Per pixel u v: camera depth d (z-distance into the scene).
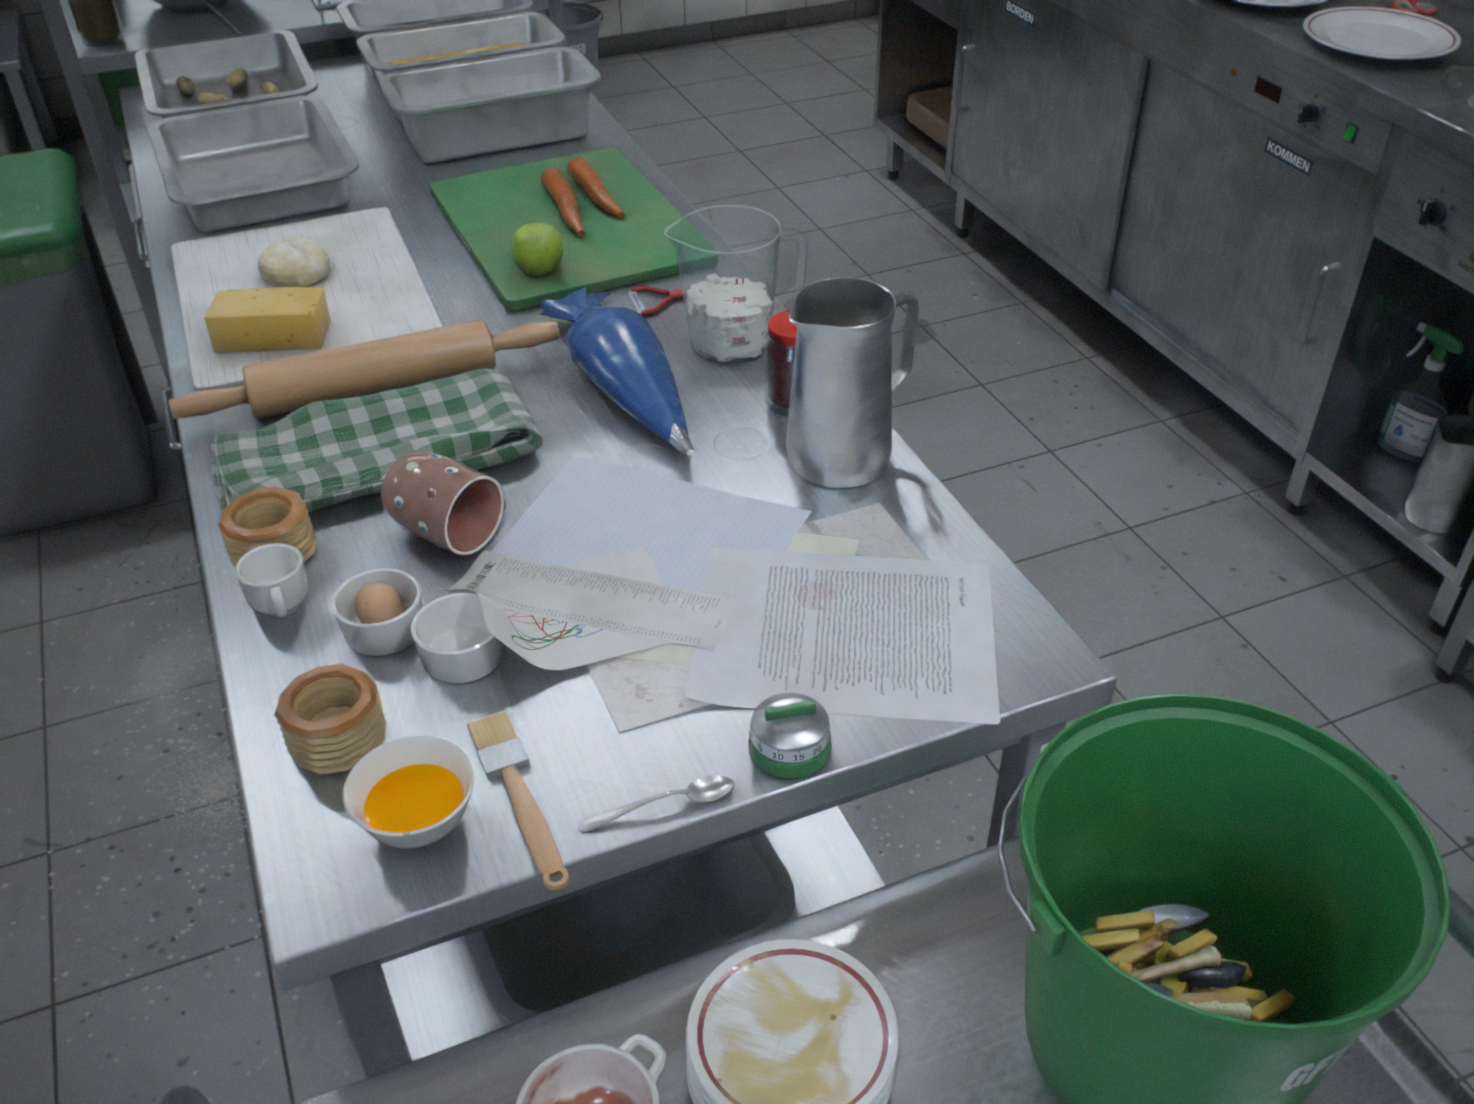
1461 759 2.317
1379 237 2.371
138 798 2.273
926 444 3.050
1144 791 1.062
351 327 1.671
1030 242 3.422
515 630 1.235
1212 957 1.039
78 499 2.826
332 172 1.908
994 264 3.707
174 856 2.179
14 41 3.847
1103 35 2.942
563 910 1.829
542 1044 1.062
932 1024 1.077
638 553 1.350
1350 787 0.974
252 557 1.281
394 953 1.042
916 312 1.406
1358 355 2.575
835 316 1.415
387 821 1.065
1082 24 3.000
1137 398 3.188
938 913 1.158
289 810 1.104
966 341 3.394
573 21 4.776
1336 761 0.984
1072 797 1.028
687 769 1.135
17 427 2.674
